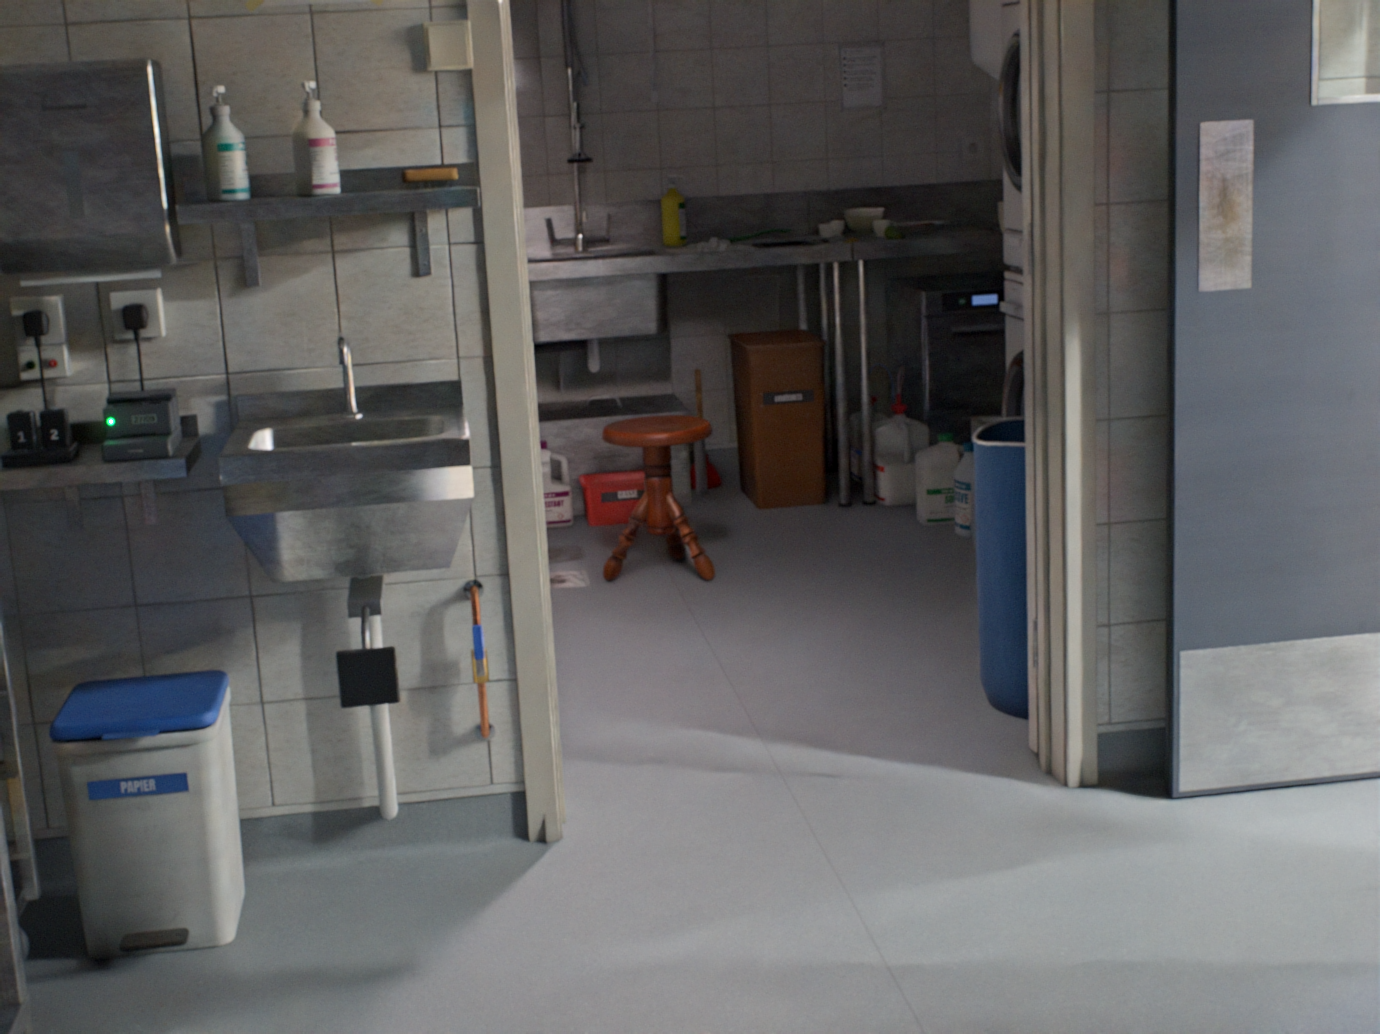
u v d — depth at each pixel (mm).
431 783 3480
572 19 6118
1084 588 3577
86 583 3311
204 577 3339
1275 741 3570
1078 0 3339
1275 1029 2699
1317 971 2866
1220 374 3400
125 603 3329
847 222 6634
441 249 3278
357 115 3210
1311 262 3380
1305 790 3588
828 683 4397
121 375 3245
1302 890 3151
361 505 2992
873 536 5832
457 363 3326
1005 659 4061
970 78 6715
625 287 6100
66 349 3196
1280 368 3414
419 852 3500
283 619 3375
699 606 5129
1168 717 3549
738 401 6469
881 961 2975
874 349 6874
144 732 3035
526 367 3337
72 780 3054
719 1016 2824
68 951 3170
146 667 3358
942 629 4787
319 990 2978
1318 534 3494
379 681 3104
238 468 2950
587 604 5211
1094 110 3387
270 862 3469
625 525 6169
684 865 3391
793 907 3191
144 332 3200
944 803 3620
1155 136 3420
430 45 3191
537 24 6463
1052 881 3240
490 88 3226
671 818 3617
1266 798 3559
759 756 3933
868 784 3741
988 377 6335
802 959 2997
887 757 3887
